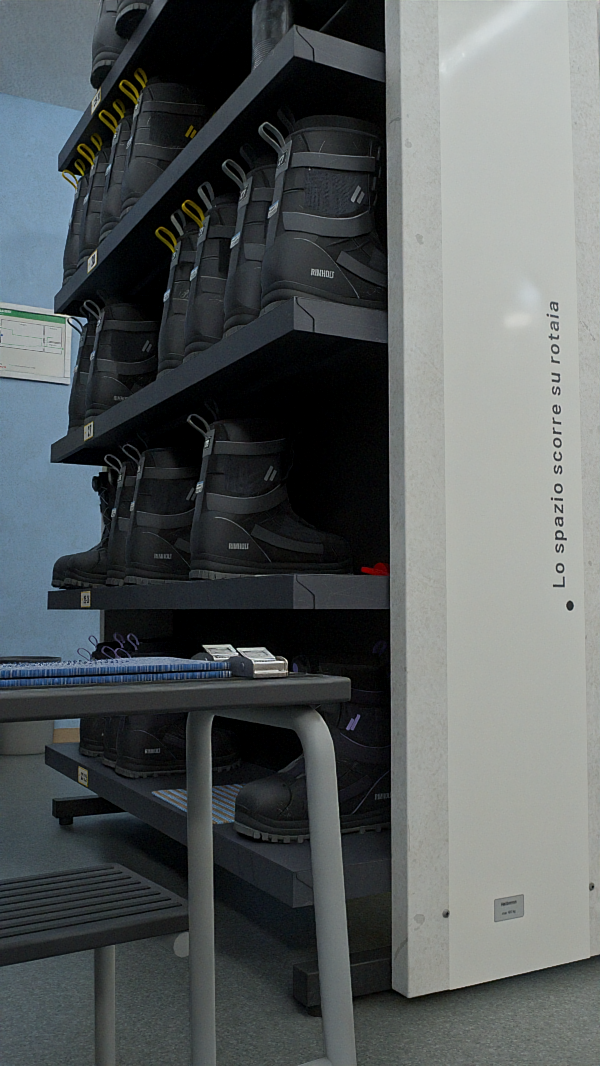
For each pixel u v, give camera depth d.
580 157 1.479
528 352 1.400
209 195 1.844
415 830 1.254
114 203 2.068
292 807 1.369
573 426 1.431
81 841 2.166
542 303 1.420
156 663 0.681
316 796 0.682
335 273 1.369
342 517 1.789
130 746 1.895
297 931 1.558
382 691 1.456
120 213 2.067
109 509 2.347
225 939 1.518
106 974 0.999
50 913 0.852
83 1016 1.223
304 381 1.740
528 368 1.398
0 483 3.765
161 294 2.425
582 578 1.419
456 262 1.349
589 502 1.437
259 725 2.062
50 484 3.856
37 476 3.834
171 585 1.629
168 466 1.900
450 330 1.336
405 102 1.328
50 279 3.912
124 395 2.168
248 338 1.393
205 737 0.838
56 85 3.819
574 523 1.419
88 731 2.172
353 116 1.506
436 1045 1.142
